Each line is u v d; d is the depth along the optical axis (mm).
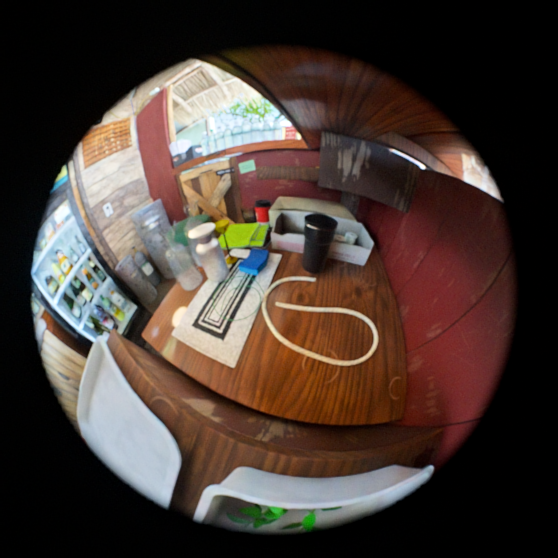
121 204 635
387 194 261
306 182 689
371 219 619
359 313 324
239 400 208
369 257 483
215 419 120
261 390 223
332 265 448
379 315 313
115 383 86
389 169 201
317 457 69
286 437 125
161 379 149
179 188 870
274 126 454
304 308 333
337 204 664
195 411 114
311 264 393
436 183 110
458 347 77
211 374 239
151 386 109
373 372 222
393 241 397
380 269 435
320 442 113
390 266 417
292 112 108
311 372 242
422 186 171
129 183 605
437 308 164
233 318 325
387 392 183
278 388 225
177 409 98
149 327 302
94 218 366
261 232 575
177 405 103
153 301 1172
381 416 150
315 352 270
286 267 445
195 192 903
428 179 134
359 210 704
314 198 756
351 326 302
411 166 152
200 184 853
